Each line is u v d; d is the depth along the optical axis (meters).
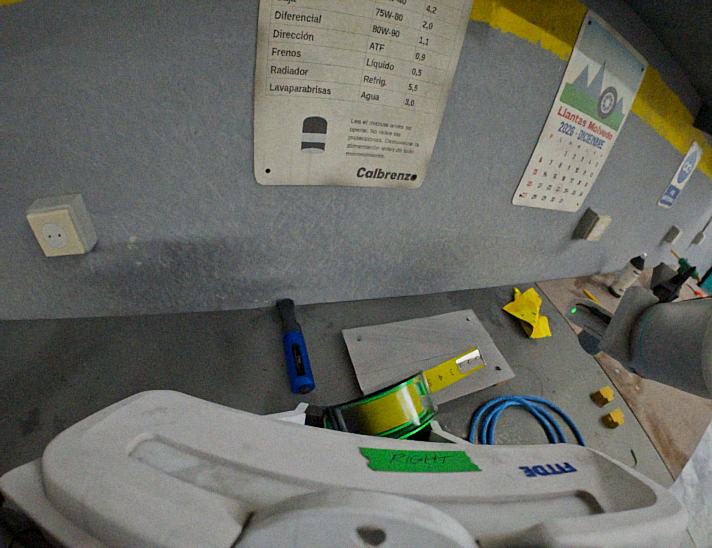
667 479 0.384
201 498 0.052
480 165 0.525
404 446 0.097
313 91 0.365
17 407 0.313
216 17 0.265
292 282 0.608
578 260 0.894
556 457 0.086
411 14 0.315
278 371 0.518
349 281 0.651
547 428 0.486
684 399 0.563
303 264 0.582
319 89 0.365
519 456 0.090
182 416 0.090
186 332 0.538
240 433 0.089
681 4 0.204
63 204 0.316
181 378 0.463
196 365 0.490
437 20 0.326
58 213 0.311
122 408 0.080
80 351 0.439
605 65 0.406
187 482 0.057
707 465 1.102
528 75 0.410
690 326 0.166
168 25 0.251
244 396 0.467
